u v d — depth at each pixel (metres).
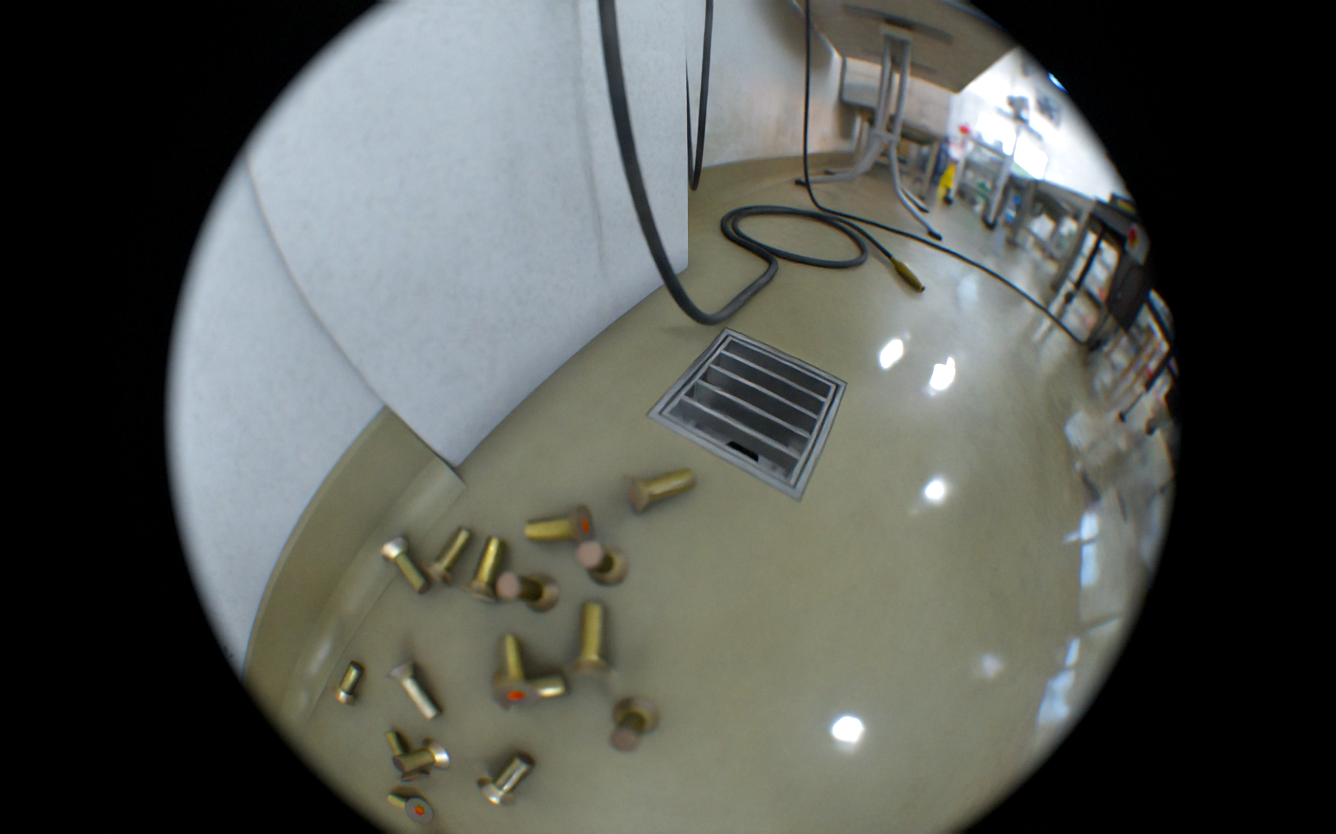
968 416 0.265
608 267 0.305
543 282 0.246
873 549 0.197
